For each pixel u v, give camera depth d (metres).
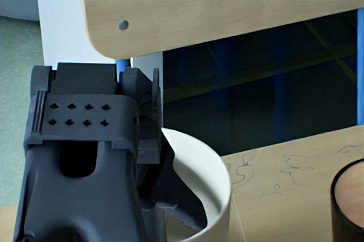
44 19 1.706
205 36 1.129
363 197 0.689
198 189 0.754
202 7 1.113
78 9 1.467
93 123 0.492
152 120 0.540
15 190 1.918
